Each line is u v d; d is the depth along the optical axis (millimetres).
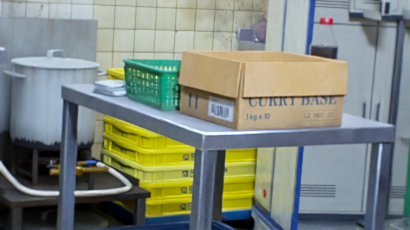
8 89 4083
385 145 2412
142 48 4399
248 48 4545
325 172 3943
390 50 3917
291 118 2276
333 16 3854
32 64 3776
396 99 3923
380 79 3929
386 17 3605
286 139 2253
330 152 3935
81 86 2782
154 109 2434
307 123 2305
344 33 3872
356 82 3911
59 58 3944
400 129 3975
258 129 2230
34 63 3789
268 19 4037
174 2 4444
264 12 4694
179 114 2379
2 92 4072
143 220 3866
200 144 2148
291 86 2253
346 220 4003
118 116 2489
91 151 3929
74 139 2803
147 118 2356
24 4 4095
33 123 3795
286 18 3788
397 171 4000
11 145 4127
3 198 3635
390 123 3941
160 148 3995
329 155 3936
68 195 2821
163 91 2414
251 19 4665
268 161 3960
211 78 2265
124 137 4135
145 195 3839
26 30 4083
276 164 3851
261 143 2220
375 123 2437
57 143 3803
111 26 4308
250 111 2209
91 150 3927
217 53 2424
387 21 3898
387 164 2425
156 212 4036
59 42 4164
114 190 3764
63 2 4180
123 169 4151
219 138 2162
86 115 3858
